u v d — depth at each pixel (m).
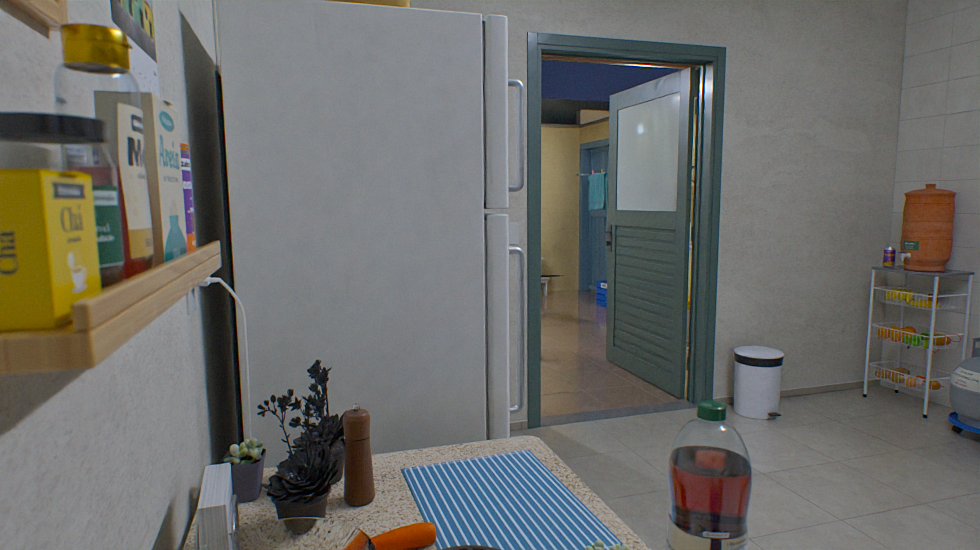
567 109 11.138
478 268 1.459
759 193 3.806
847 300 4.115
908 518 2.509
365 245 1.375
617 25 3.396
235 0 1.240
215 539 0.848
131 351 0.785
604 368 4.771
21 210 0.288
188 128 1.262
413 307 1.424
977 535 2.379
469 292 1.460
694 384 3.921
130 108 0.447
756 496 2.704
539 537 0.989
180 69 1.206
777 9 3.686
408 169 1.383
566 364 4.895
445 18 1.367
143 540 0.799
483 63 1.418
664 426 3.545
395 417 1.443
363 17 1.316
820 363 4.112
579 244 8.850
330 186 1.338
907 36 3.977
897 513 2.549
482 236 1.452
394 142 1.366
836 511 2.570
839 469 2.966
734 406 3.777
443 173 1.407
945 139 3.773
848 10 3.838
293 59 1.285
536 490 1.149
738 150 3.723
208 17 1.633
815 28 3.782
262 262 1.315
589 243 8.812
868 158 4.024
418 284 1.421
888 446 3.235
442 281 1.437
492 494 1.135
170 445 0.974
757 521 2.495
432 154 1.395
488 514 1.063
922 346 3.975
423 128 1.382
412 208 1.396
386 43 1.336
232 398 1.757
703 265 3.777
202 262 0.621
